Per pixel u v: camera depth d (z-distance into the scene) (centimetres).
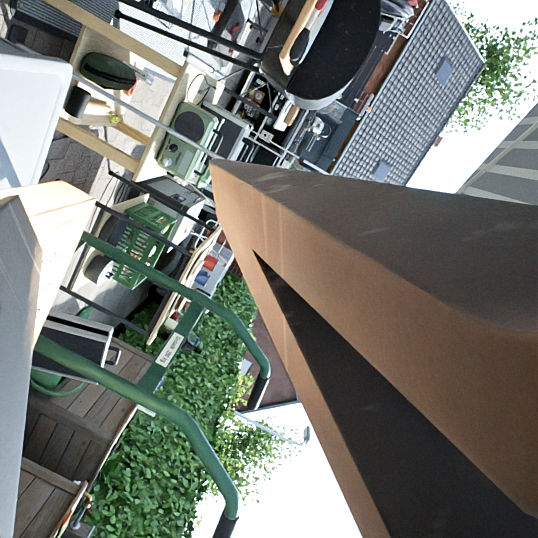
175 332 91.8
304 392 5.5
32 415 300.1
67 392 297.5
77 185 234.1
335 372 5.0
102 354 154.4
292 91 136.1
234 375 608.7
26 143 87.7
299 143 502.6
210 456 70.2
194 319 97.2
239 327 102.1
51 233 42.2
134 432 433.6
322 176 5.2
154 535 347.1
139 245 243.0
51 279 47.4
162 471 405.2
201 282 273.2
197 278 272.7
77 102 150.2
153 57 139.7
